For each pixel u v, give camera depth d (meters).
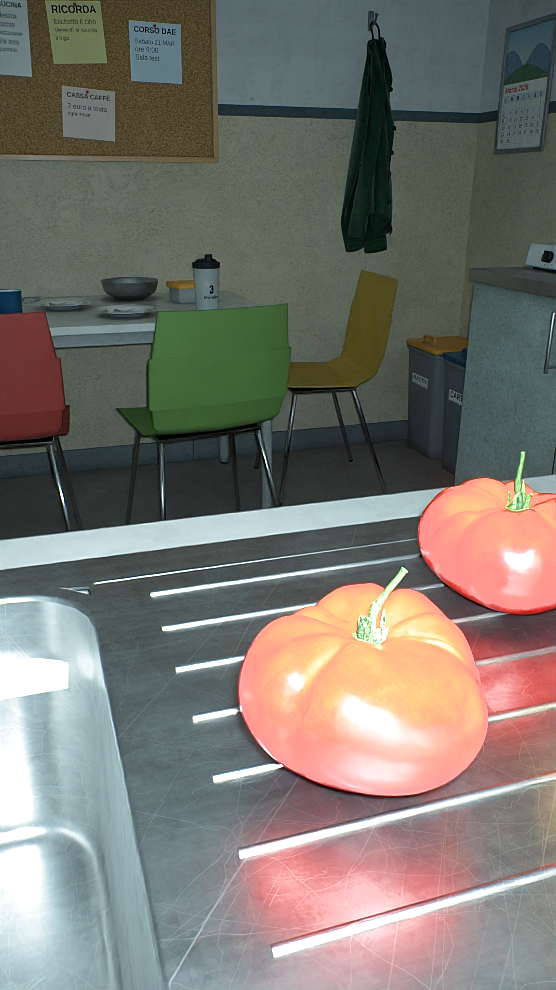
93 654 0.432
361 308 3.116
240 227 3.165
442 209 3.400
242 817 0.292
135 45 2.807
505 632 0.415
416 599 0.317
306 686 0.277
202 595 0.452
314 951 0.241
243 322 2.152
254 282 3.265
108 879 0.450
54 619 0.453
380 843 0.281
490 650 0.399
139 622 0.424
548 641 0.407
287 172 3.143
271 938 0.245
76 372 3.177
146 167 2.977
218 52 2.908
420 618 0.304
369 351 3.008
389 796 0.303
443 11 3.100
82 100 2.819
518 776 0.313
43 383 2.128
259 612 0.431
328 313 3.415
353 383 2.918
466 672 0.285
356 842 0.281
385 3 3.023
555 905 0.257
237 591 0.457
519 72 3.000
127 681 0.373
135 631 0.415
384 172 3.104
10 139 2.796
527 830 0.287
